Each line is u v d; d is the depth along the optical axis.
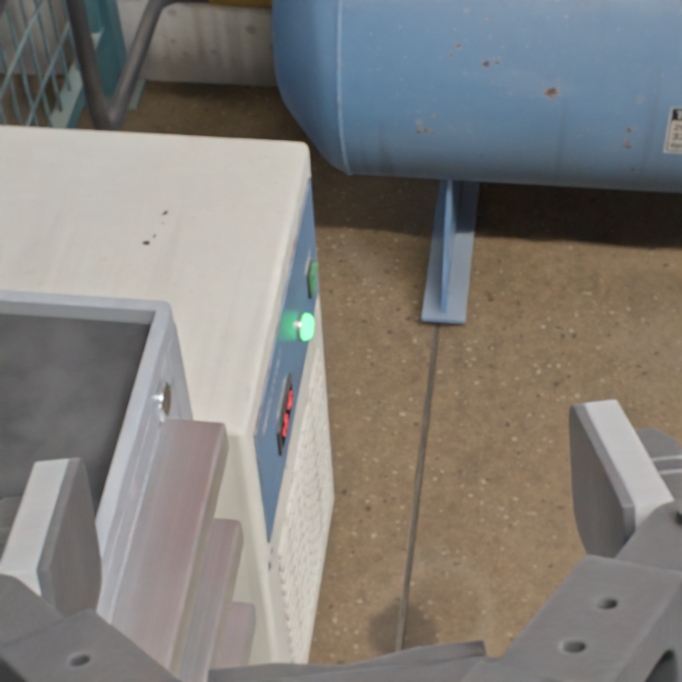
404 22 1.721
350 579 1.826
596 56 1.704
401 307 2.123
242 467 1.234
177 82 2.484
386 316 2.112
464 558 1.838
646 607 0.156
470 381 2.026
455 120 1.780
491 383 2.022
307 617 1.651
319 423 1.636
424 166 1.877
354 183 2.300
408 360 2.056
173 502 0.775
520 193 2.268
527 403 1.996
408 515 1.885
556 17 1.695
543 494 1.897
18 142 1.446
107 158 1.424
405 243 2.208
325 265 2.185
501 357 2.052
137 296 1.301
